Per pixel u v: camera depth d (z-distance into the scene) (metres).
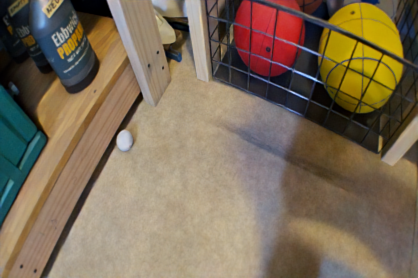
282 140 0.548
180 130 0.596
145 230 0.501
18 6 0.406
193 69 0.678
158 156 0.574
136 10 0.452
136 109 0.645
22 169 0.399
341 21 0.421
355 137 0.504
